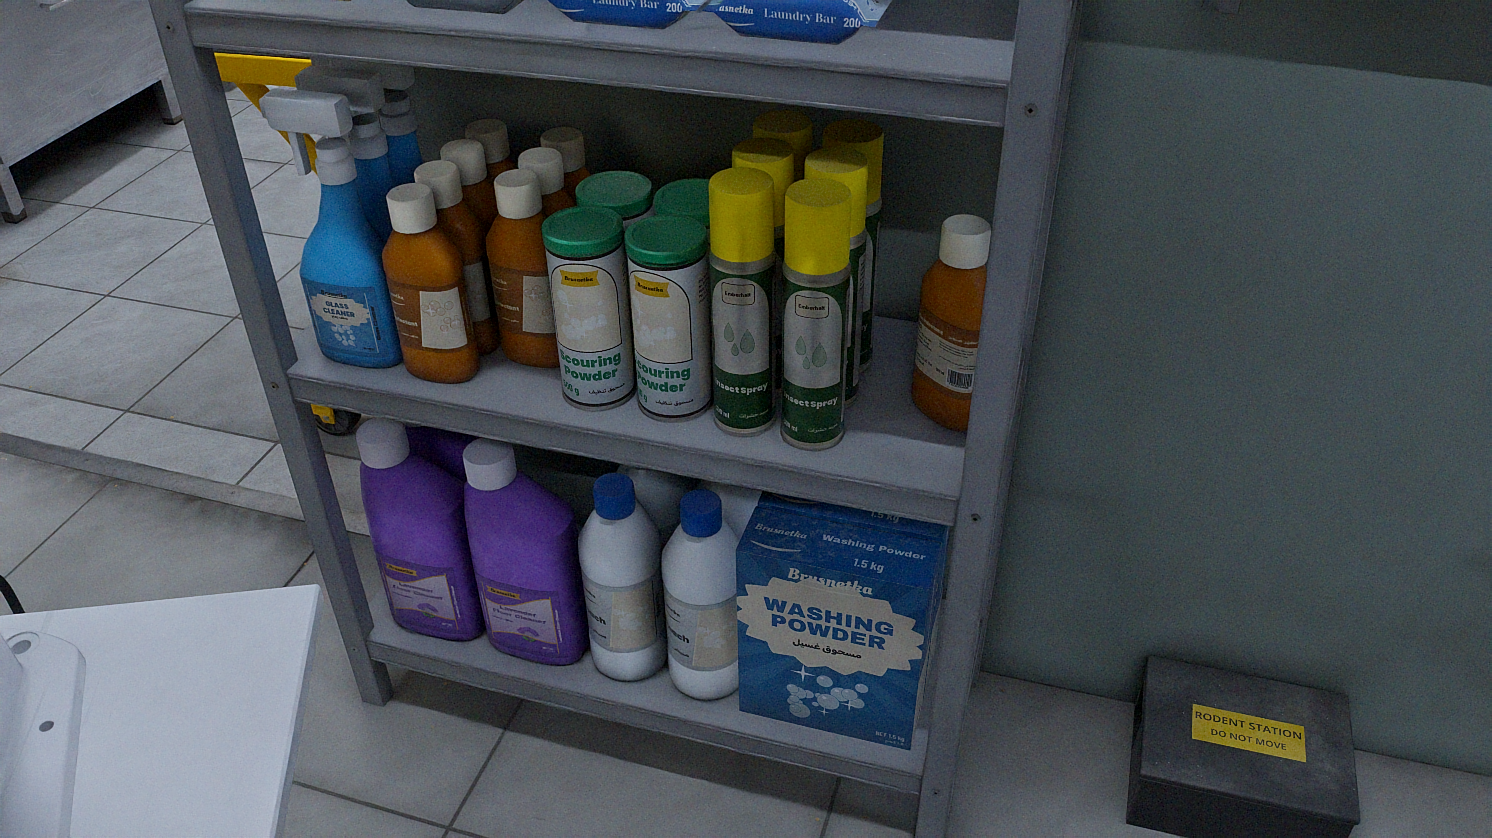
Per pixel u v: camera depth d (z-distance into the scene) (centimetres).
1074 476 128.2
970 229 97.4
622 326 106.9
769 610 119.3
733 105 114.8
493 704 146.7
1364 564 123.5
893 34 85.5
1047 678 147.1
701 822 132.9
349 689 148.8
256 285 110.2
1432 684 129.9
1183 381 117.5
